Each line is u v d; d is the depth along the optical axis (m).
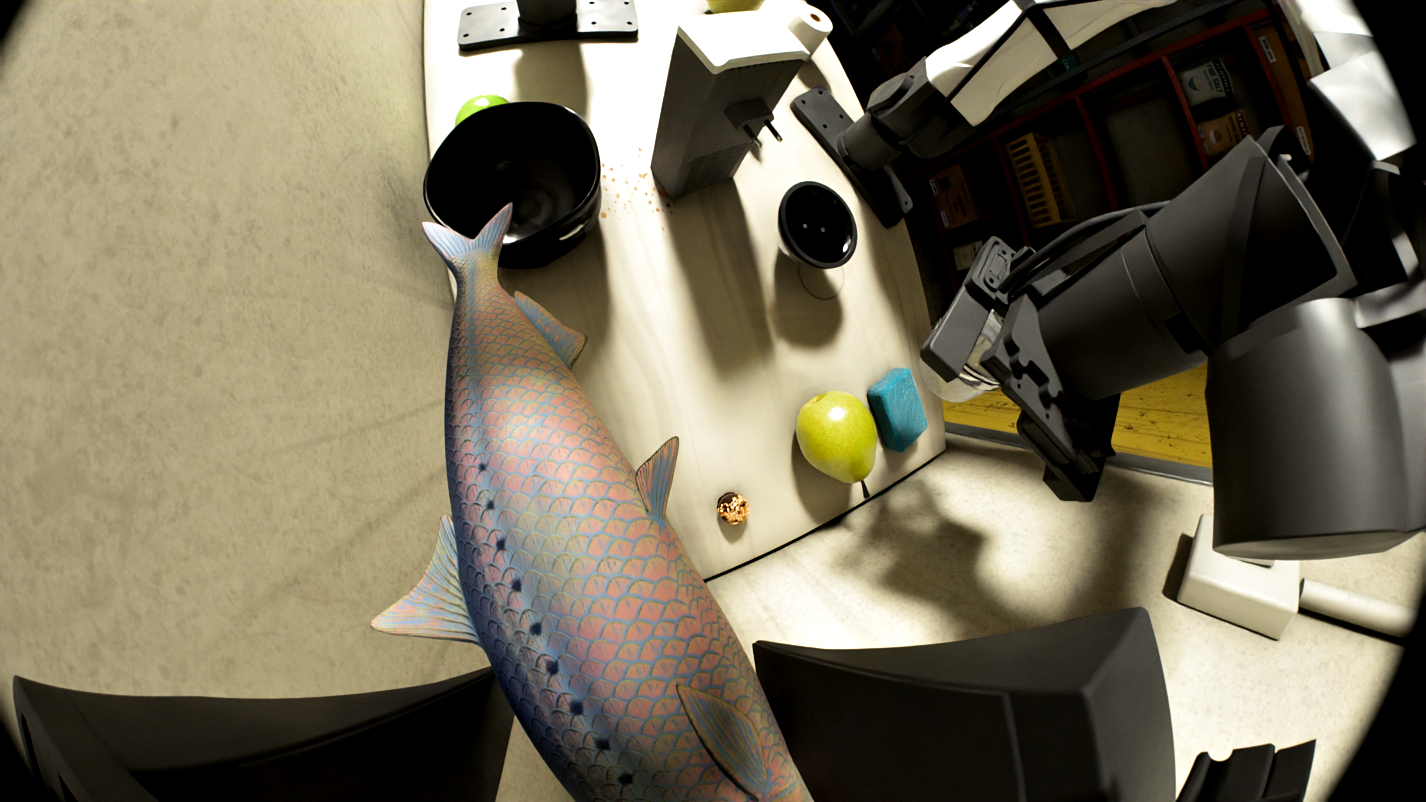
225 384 0.050
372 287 0.137
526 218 0.243
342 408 0.101
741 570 0.328
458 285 0.090
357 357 0.118
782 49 0.140
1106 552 0.145
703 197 0.292
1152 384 0.364
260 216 0.064
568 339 0.091
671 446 0.071
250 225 0.060
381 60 0.139
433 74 0.215
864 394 0.349
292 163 0.077
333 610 0.064
